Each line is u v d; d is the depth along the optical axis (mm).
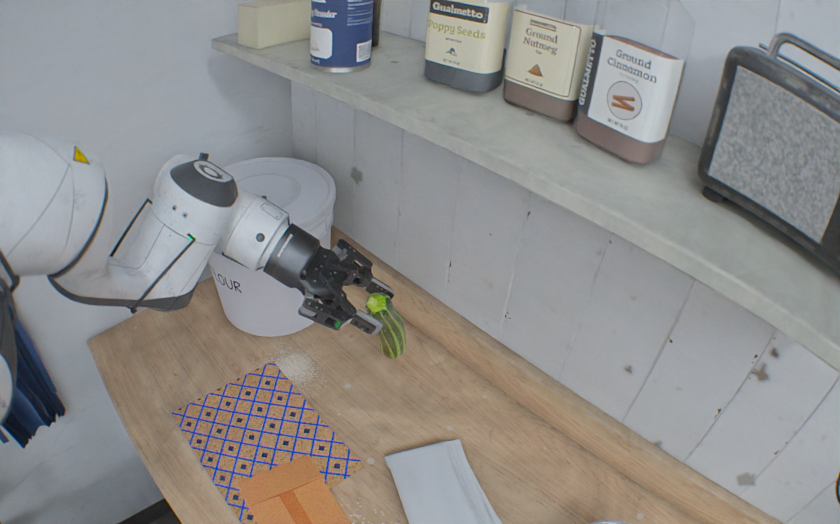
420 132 517
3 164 211
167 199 500
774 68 330
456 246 937
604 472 825
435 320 1028
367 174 1040
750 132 367
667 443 757
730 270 348
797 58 410
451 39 560
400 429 878
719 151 398
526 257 829
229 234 602
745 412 627
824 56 302
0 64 543
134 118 850
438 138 503
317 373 961
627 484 803
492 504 769
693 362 672
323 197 960
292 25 735
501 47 566
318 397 915
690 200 432
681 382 699
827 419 512
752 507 644
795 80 317
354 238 1174
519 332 910
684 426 720
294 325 1028
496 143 480
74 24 629
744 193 392
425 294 1041
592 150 493
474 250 908
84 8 629
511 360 916
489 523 694
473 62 561
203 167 539
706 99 523
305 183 997
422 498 723
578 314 797
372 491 771
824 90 305
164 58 839
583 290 772
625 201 414
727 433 661
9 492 831
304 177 1016
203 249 536
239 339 1006
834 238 329
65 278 326
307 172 1034
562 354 856
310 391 924
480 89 580
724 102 379
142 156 906
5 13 512
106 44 714
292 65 642
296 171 1034
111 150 839
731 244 378
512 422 910
